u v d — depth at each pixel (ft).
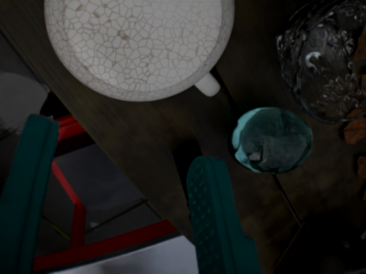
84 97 0.887
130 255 1.408
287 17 0.947
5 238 0.200
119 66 0.608
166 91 0.678
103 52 0.592
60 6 0.565
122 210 4.268
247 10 0.911
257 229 1.246
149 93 0.666
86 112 0.903
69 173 2.952
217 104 0.992
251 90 1.003
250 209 1.190
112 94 0.666
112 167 3.034
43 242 4.191
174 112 0.967
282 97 1.041
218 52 0.684
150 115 0.953
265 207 1.207
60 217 4.089
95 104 0.901
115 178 3.085
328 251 1.093
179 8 0.595
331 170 1.228
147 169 1.016
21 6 0.765
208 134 1.022
